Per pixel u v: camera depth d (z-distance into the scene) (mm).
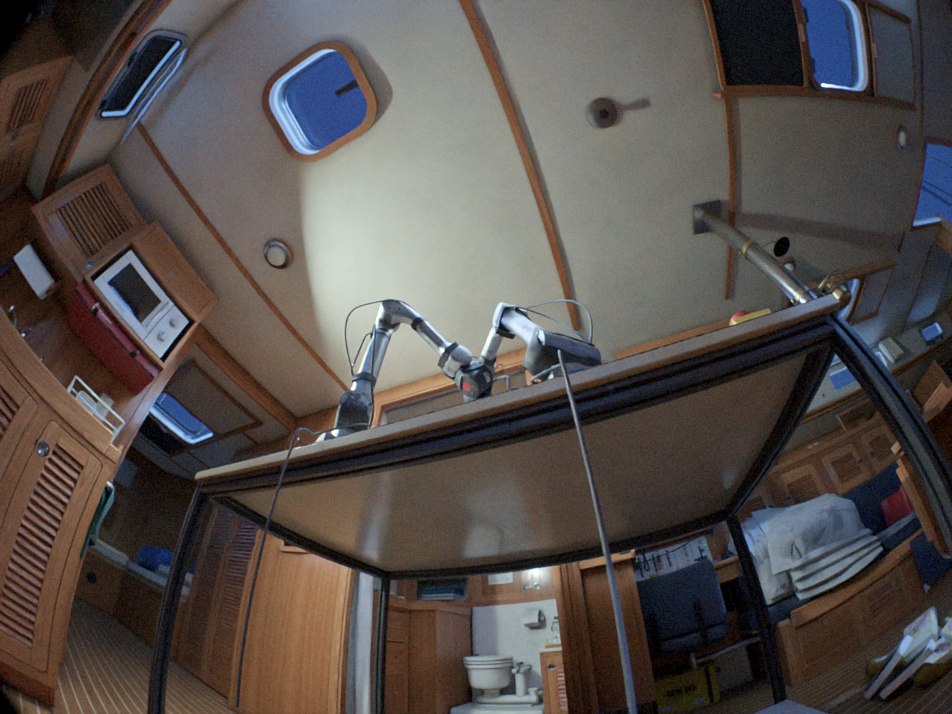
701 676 1081
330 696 823
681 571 1253
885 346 1736
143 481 2447
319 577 1238
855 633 675
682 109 943
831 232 1247
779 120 892
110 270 733
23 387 286
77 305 615
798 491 1732
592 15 708
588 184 1193
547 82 907
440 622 1772
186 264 1132
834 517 1043
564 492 590
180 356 1320
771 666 469
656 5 646
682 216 1279
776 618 968
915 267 1300
